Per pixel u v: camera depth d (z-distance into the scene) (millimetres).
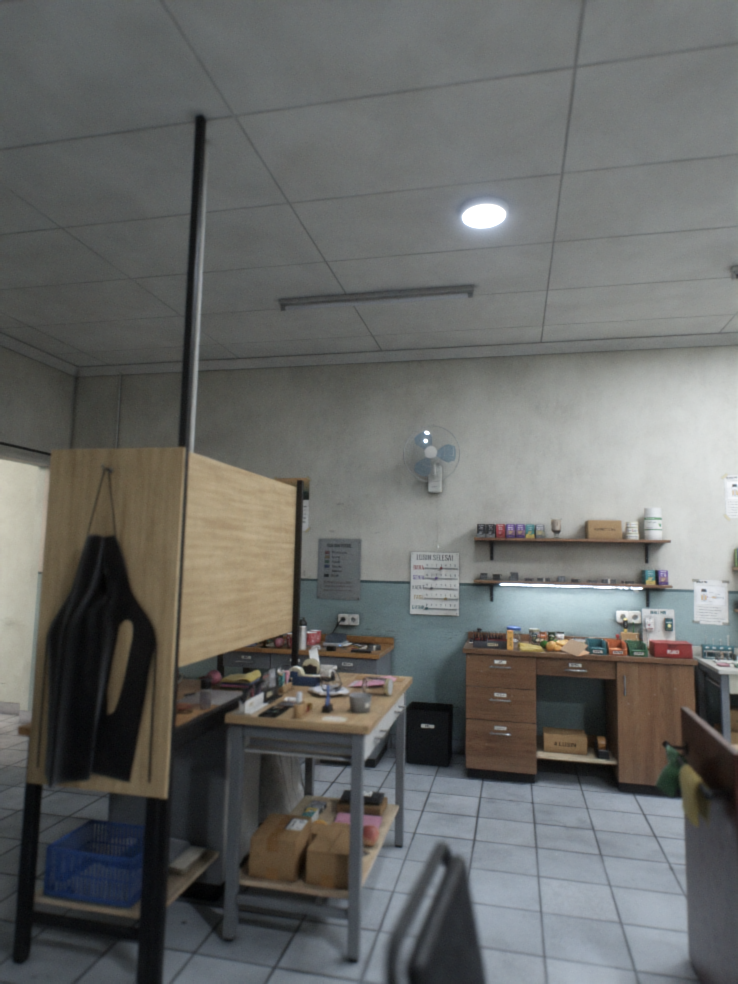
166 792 2104
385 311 4236
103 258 3563
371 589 4919
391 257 3472
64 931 2380
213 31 1994
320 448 5138
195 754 2681
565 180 2737
